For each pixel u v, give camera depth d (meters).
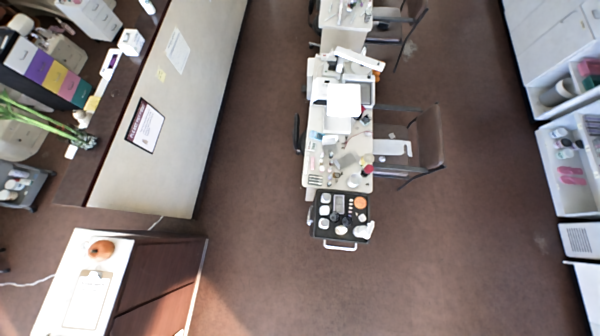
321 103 1.631
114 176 1.179
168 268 1.429
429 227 2.070
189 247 1.673
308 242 2.043
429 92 2.556
